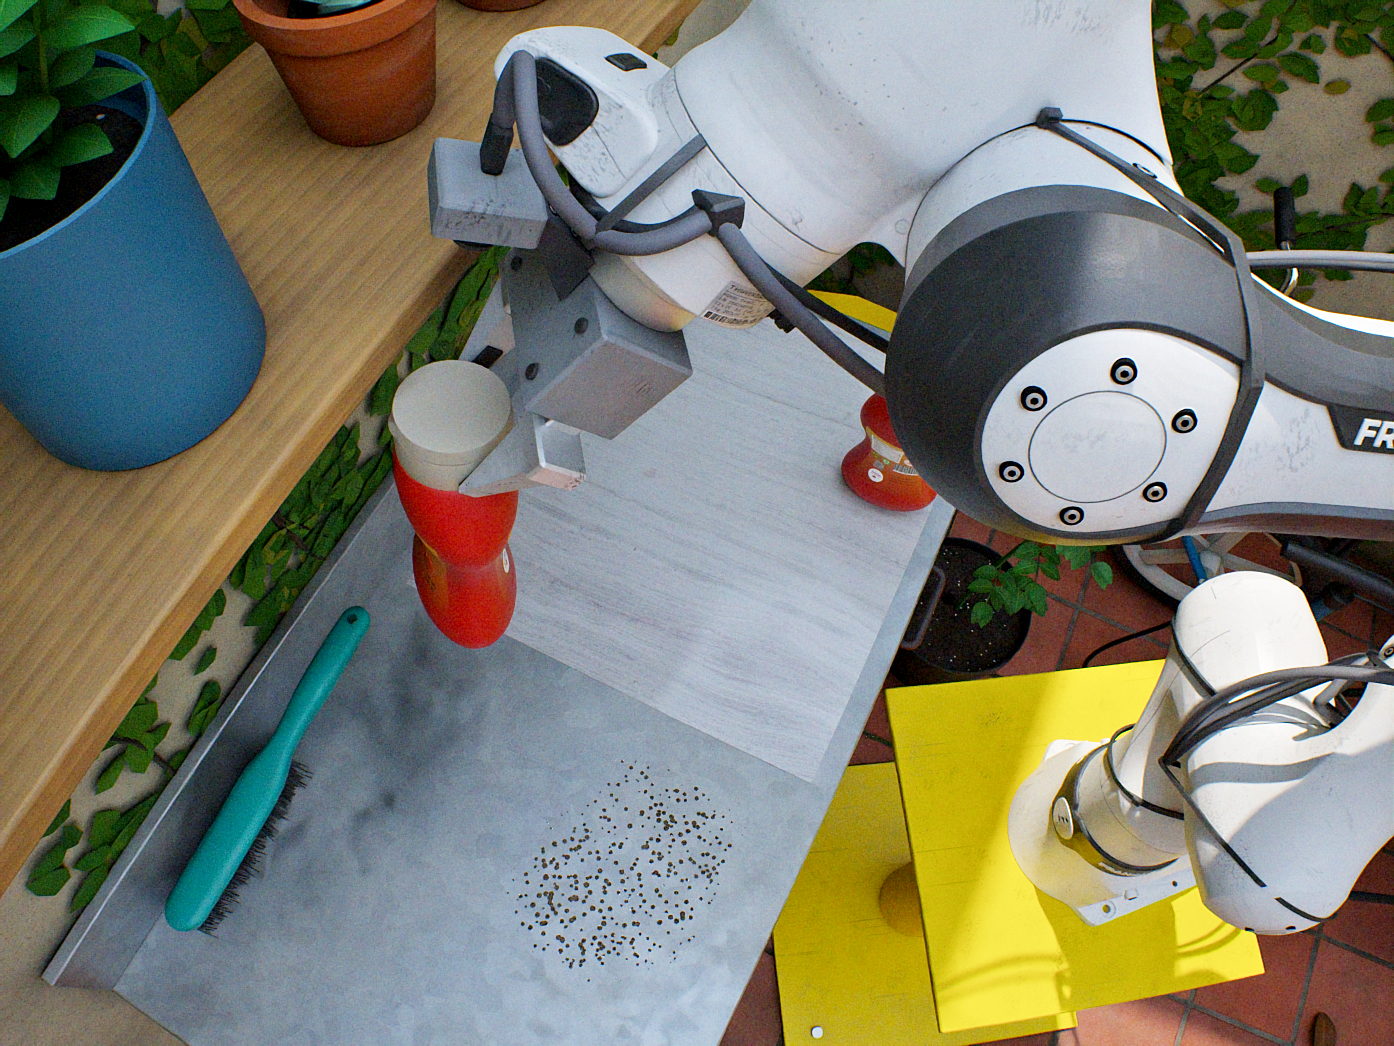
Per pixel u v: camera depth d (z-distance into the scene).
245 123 0.438
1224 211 1.392
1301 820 0.535
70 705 0.301
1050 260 0.218
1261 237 1.392
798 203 0.295
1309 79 1.159
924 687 0.985
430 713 0.810
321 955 0.711
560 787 0.783
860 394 0.977
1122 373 0.214
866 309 1.542
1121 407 0.219
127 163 0.263
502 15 0.481
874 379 0.351
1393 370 0.218
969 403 0.233
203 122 0.439
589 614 0.856
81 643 0.312
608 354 0.342
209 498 0.340
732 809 0.779
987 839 0.911
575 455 0.378
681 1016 0.700
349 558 0.791
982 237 0.230
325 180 0.419
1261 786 0.558
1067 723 0.968
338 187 0.417
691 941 0.728
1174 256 0.212
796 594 0.871
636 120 0.301
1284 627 0.607
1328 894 0.531
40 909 0.596
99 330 0.284
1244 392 0.215
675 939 0.728
